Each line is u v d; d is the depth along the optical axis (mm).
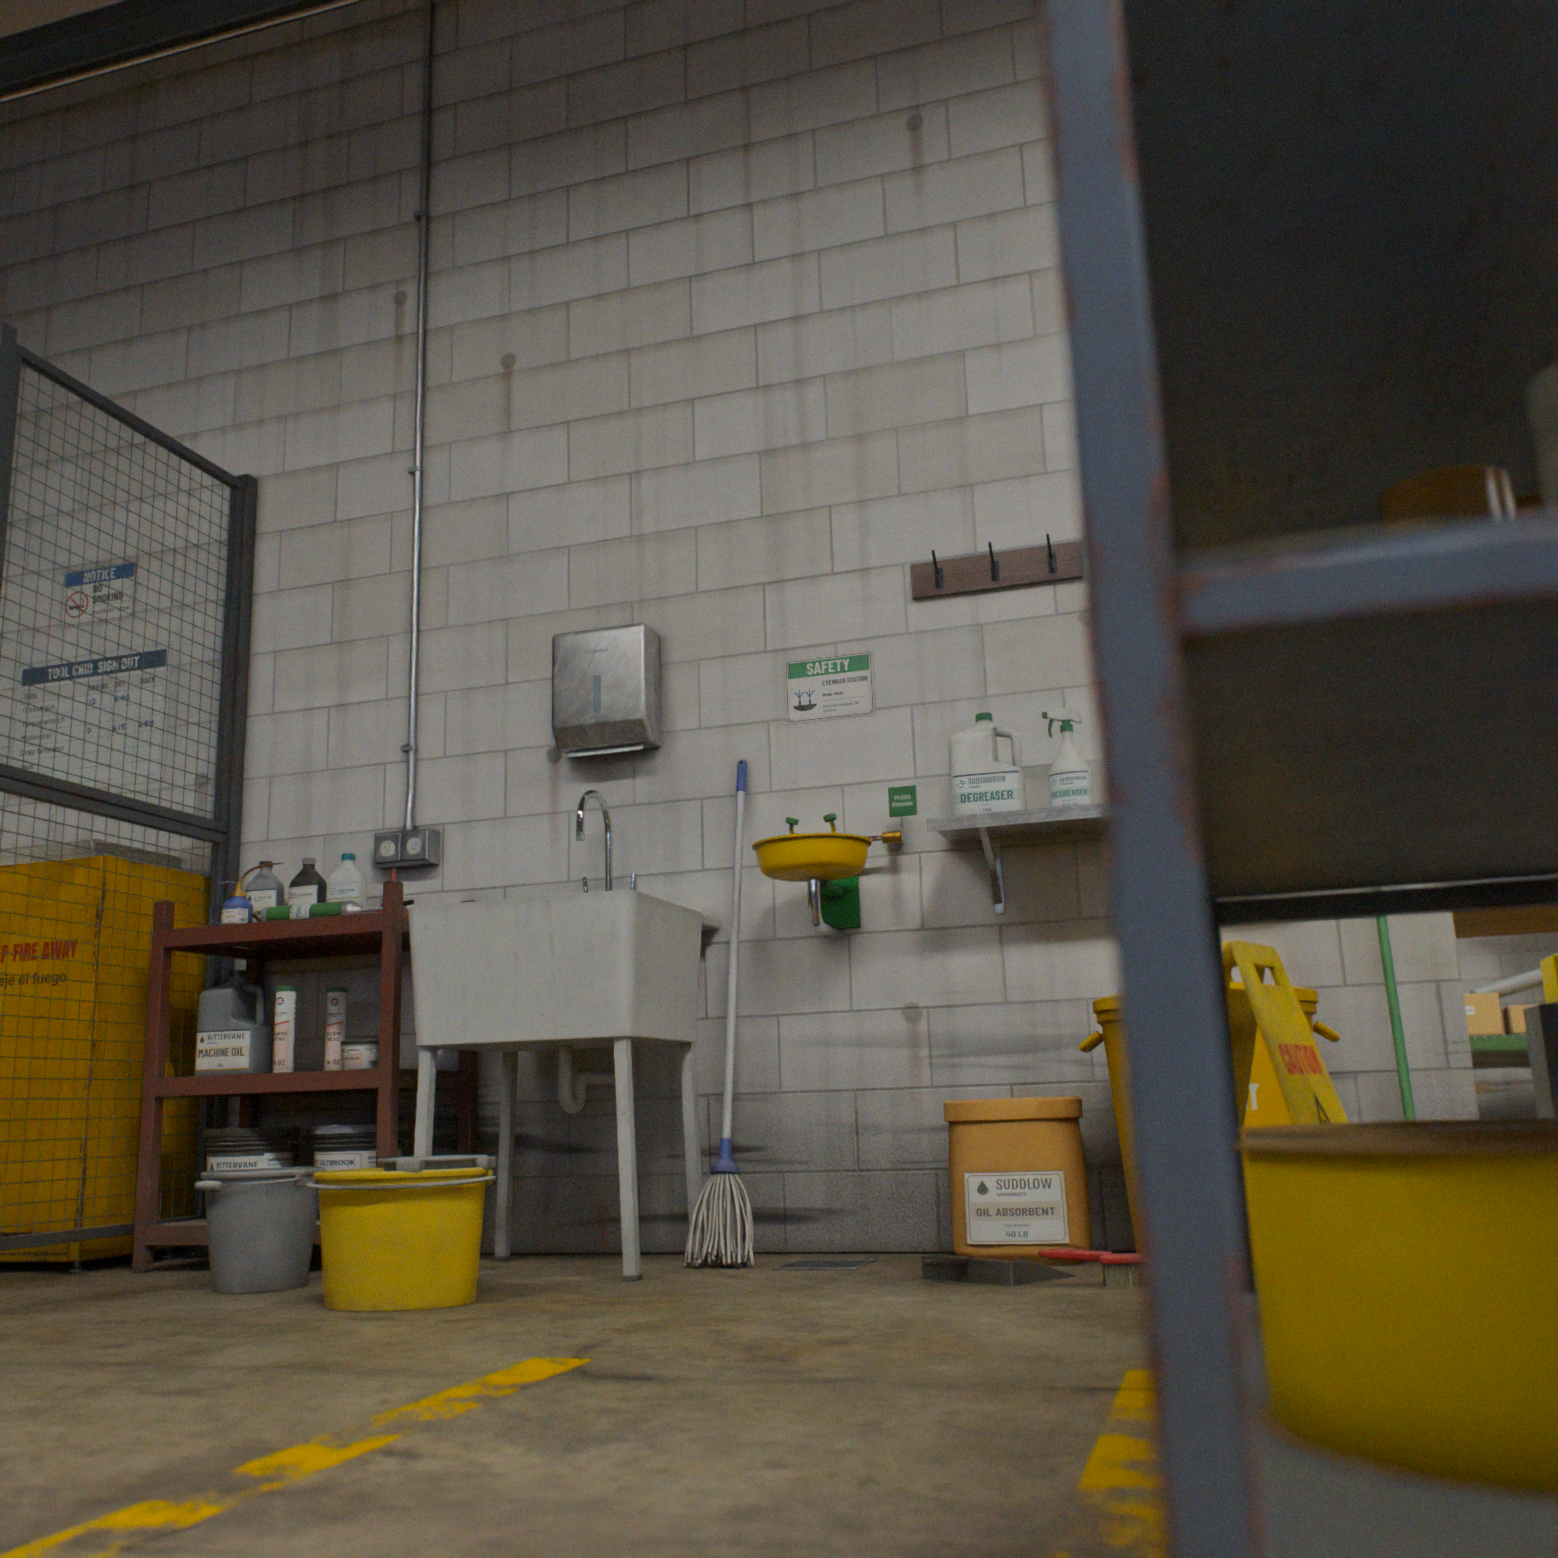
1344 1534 766
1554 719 974
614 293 4543
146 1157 3902
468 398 4630
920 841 3905
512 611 4426
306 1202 3389
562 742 4168
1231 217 1127
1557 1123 1362
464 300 4711
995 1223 3345
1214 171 1070
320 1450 1683
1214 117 1011
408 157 4897
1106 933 3713
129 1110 4116
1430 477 1320
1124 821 657
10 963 4129
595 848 4187
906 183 4312
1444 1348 869
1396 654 817
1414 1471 877
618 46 4727
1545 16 925
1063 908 3758
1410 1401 881
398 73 4983
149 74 5339
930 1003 3812
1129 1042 638
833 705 4054
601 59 4737
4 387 3807
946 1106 3477
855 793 3986
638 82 4675
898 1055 3810
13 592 5041
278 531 4751
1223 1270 609
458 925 3572
